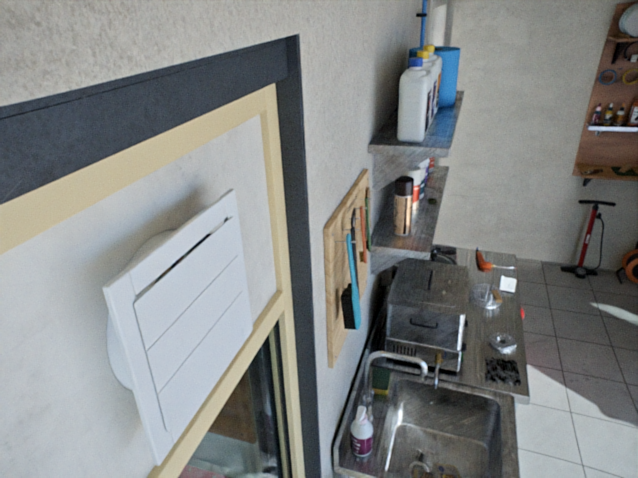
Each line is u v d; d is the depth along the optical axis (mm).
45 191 396
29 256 406
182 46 478
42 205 394
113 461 544
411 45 2004
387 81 1574
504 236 4057
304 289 1005
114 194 493
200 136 607
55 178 374
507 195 3888
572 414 2615
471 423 1670
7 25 306
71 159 386
